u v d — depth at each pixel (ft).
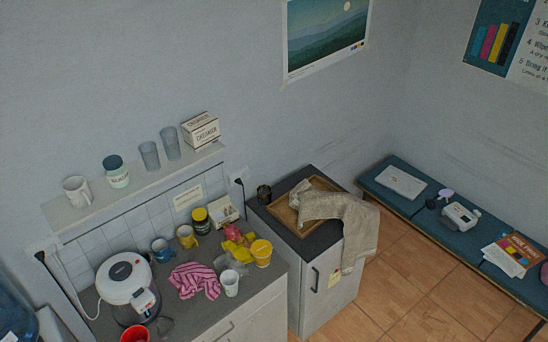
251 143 6.587
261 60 5.786
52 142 4.486
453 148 8.448
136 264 5.104
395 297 8.631
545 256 7.449
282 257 6.781
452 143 8.413
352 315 8.372
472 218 7.904
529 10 6.190
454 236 7.905
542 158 7.054
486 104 7.436
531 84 6.643
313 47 6.301
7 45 3.737
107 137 4.882
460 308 8.389
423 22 7.715
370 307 8.486
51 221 4.576
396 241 9.706
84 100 4.465
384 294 8.693
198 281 5.843
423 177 9.147
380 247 9.597
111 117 4.777
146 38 4.540
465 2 6.920
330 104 7.397
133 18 4.332
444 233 7.968
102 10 4.095
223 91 5.644
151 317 5.399
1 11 3.574
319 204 6.455
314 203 6.437
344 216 6.303
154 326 5.431
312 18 5.968
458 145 8.317
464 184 8.632
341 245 6.549
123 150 5.120
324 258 6.391
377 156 9.706
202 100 5.495
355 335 8.060
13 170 4.377
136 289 4.906
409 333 8.045
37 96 4.135
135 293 4.883
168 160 5.277
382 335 8.038
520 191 7.666
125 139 5.055
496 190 8.073
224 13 5.002
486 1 6.628
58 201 4.805
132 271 5.100
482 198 8.424
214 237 6.499
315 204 6.445
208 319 5.473
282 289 6.333
